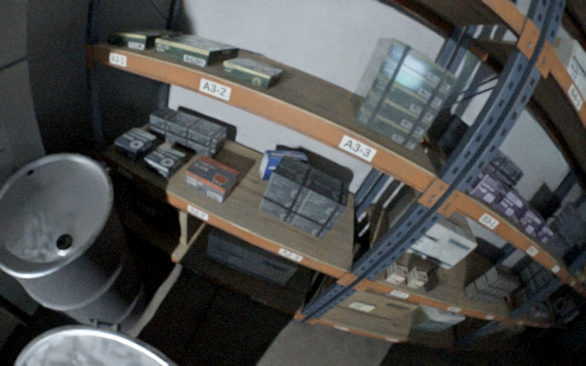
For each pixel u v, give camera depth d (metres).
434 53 0.692
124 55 0.505
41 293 0.341
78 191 0.518
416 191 0.943
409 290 0.758
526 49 0.238
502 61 0.515
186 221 1.004
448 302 0.749
